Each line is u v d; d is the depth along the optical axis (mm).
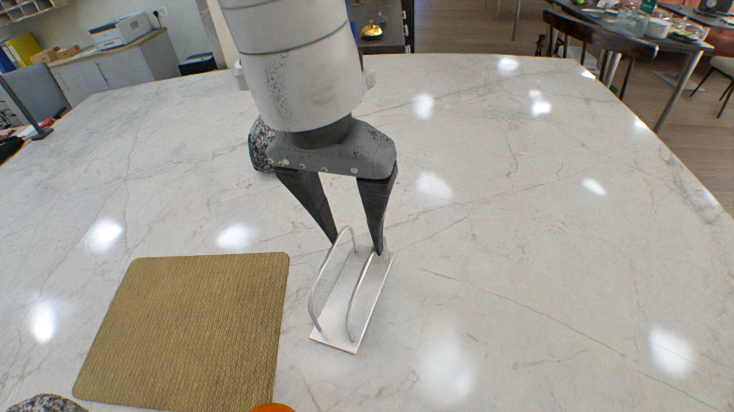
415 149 599
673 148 2016
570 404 279
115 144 736
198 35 2588
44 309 390
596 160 550
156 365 332
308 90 170
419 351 339
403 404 300
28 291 414
